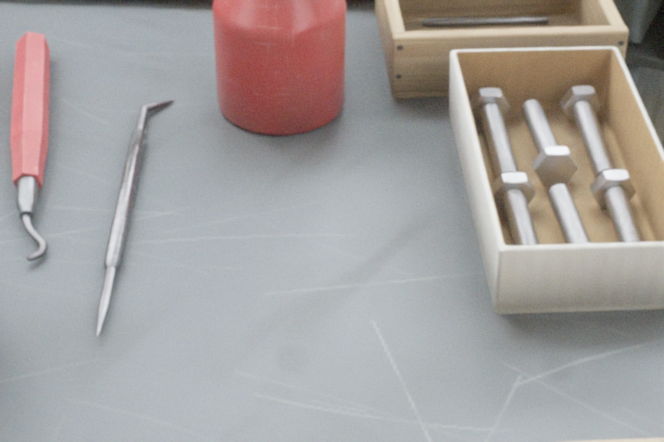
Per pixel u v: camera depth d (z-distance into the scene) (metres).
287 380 0.488
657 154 0.548
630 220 0.542
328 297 0.525
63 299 0.523
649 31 1.255
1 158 0.600
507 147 0.585
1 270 0.537
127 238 0.554
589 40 0.629
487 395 0.483
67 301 0.522
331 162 0.600
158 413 0.474
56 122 0.624
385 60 0.658
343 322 0.514
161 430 0.467
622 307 0.519
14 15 0.706
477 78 0.620
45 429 0.467
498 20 0.690
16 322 0.512
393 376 0.490
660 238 0.543
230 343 0.504
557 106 0.631
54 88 0.648
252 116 0.610
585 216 0.563
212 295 0.526
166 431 0.467
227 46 0.596
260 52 0.587
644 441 0.358
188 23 0.700
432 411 0.476
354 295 0.526
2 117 0.627
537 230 0.555
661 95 1.453
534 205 0.568
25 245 0.550
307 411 0.475
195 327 0.511
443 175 0.592
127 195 0.567
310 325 0.512
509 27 0.692
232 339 0.505
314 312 0.518
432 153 0.606
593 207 0.568
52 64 0.666
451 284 0.532
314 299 0.524
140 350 0.500
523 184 0.555
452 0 0.693
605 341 0.506
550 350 0.502
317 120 0.615
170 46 0.681
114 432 0.466
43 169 0.586
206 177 0.589
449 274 0.537
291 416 0.473
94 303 0.521
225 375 0.490
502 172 0.573
